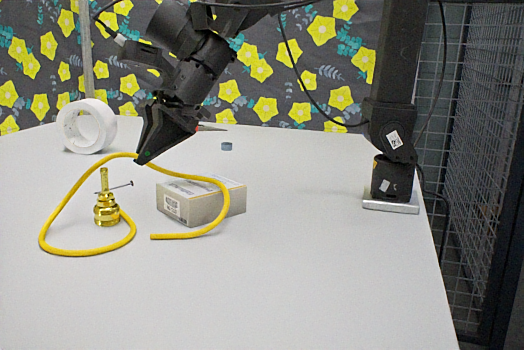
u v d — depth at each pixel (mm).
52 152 947
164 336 387
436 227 2555
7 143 1009
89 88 1363
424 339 394
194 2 603
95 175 807
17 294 442
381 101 644
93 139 1069
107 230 588
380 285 477
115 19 1303
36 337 381
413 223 640
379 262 526
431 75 2732
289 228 611
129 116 1367
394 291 467
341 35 1160
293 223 628
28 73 1142
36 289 451
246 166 890
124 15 1293
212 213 619
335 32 1161
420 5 607
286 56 1209
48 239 558
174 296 446
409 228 623
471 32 2584
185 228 601
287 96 1238
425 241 584
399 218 656
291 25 1184
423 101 2783
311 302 443
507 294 1399
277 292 459
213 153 978
